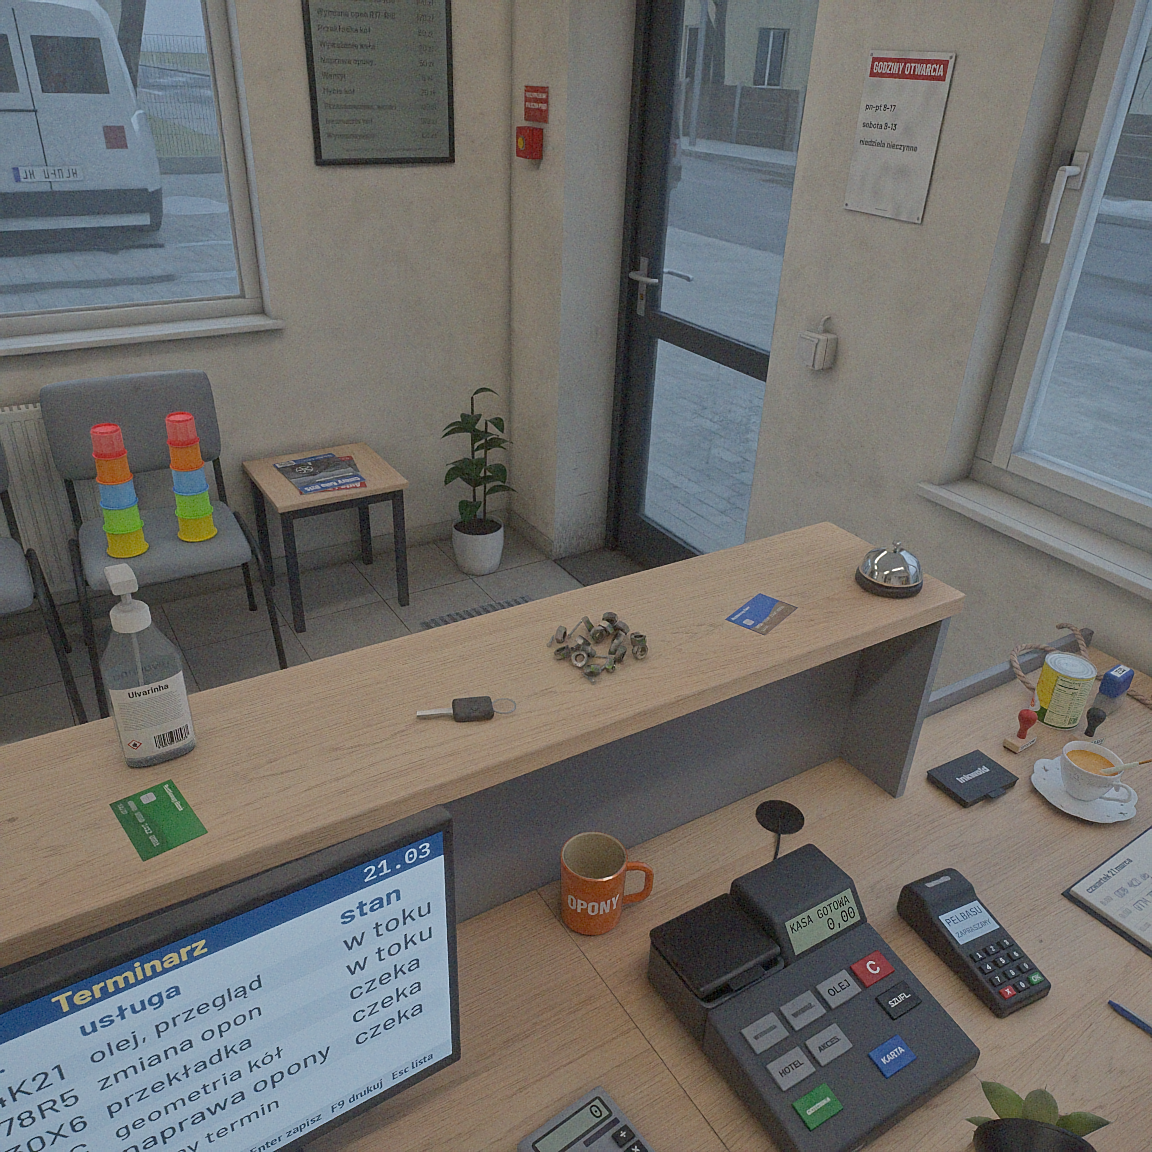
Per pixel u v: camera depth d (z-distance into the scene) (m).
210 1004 0.668
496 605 3.247
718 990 1.055
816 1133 0.895
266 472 3.044
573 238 3.032
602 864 1.167
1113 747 1.487
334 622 3.132
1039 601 1.855
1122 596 1.709
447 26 2.871
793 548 1.317
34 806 0.824
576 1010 1.042
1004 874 1.243
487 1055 0.991
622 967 1.094
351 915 0.709
